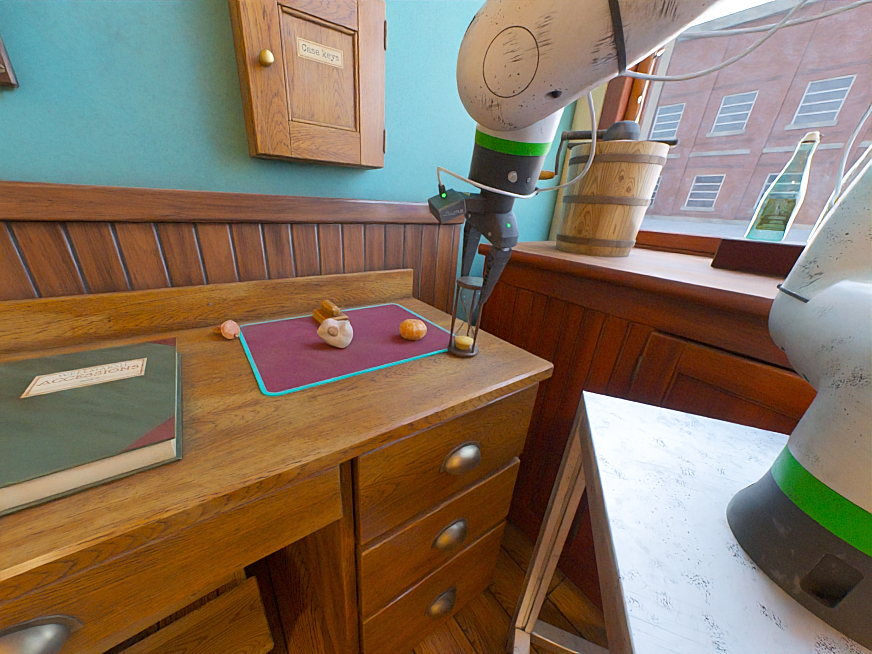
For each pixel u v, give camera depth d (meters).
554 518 0.606
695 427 0.460
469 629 0.867
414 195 0.930
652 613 0.244
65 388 0.419
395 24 0.744
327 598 0.746
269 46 0.566
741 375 0.566
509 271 0.965
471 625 0.876
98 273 0.612
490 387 0.542
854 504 0.231
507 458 0.675
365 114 0.694
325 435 0.412
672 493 0.349
